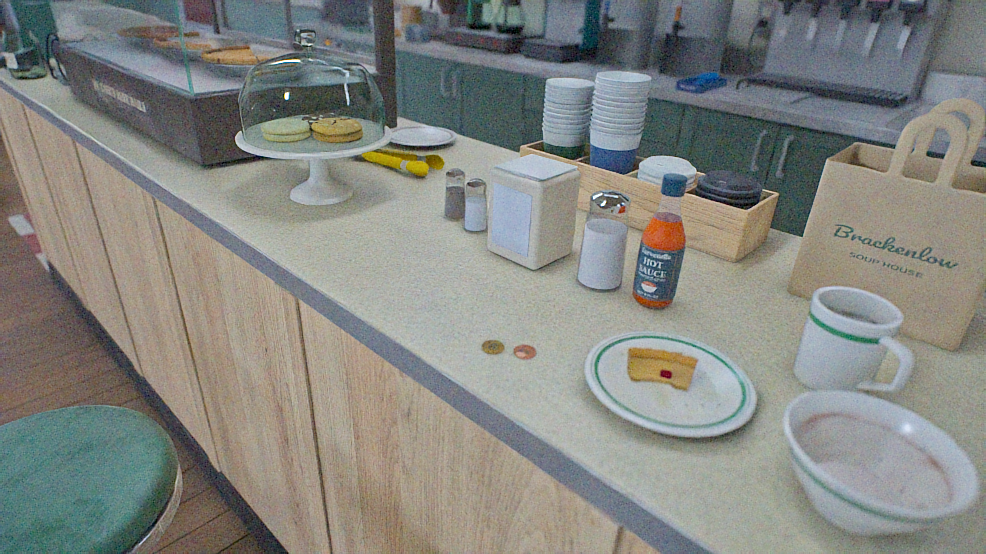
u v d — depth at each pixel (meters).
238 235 0.951
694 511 0.496
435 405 0.694
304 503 1.158
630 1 2.506
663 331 0.740
